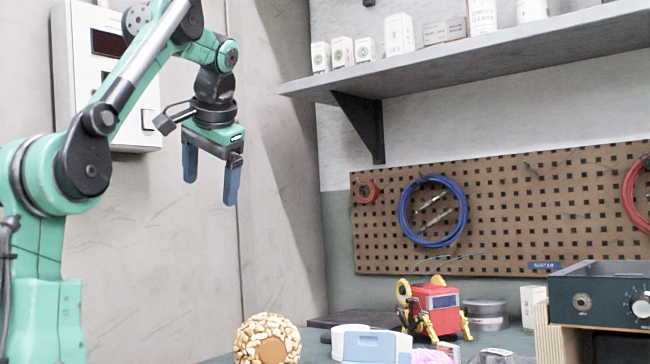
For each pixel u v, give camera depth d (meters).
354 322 1.123
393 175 1.249
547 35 0.855
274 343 0.762
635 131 0.982
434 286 0.972
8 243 0.392
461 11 1.170
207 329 1.072
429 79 1.104
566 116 1.049
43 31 0.853
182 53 0.569
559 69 1.056
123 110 0.470
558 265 1.042
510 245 1.095
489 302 1.052
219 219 1.116
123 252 0.938
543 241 1.058
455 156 1.182
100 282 0.901
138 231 0.964
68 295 0.407
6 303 0.383
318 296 1.358
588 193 1.010
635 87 0.981
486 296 1.146
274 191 1.255
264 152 1.237
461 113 1.173
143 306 0.962
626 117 0.990
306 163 1.356
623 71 0.992
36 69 0.840
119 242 0.933
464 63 0.995
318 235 1.375
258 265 1.197
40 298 0.386
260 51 1.249
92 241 0.894
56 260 0.429
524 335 0.982
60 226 0.435
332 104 1.300
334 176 1.370
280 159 1.279
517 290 1.108
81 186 0.398
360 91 1.176
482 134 1.147
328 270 1.385
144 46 0.454
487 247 1.123
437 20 1.203
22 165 0.391
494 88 1.131
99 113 0.402
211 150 0.678
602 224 0.997
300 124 1.347
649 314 0.485
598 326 0.529
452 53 0.930
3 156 0.404
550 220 1.050
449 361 0.736
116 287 0.923
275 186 1.259
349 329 0.941
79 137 0.399
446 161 1.173
